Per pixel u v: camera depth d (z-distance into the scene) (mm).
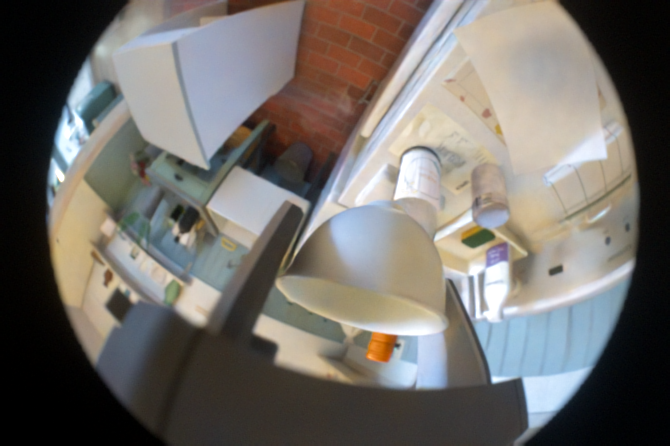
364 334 1422
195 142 674
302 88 1293
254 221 1236
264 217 1270
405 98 357
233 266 1601
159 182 1089
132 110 604
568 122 175
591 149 158
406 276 56
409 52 358
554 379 203
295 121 1561
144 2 507
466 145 311
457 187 394
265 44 747
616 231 167
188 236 1310
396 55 937
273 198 1343
